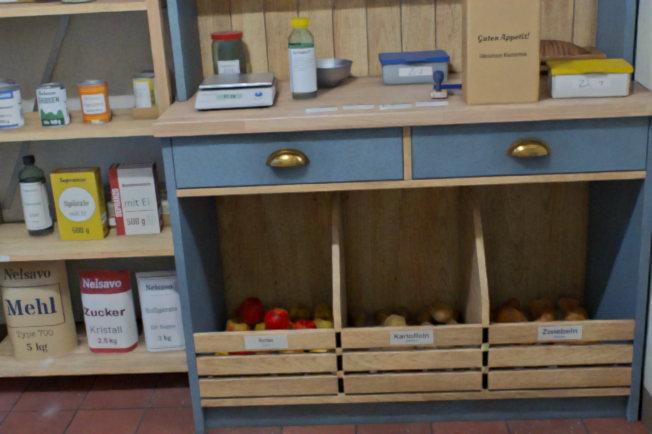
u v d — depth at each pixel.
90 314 2.509
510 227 2.577
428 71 2.270
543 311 2.528
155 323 2.511
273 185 2.054
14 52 2.472
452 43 2.404
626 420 2.241
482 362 2.184
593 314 2.538
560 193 2.537
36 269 2.477
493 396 2.215
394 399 2.228
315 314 2.617
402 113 1.957
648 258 2.077
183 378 2.579
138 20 2.430
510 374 2.193
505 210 2.560
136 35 2.444
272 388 2.231
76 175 2.375
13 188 2.602
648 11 2.053
